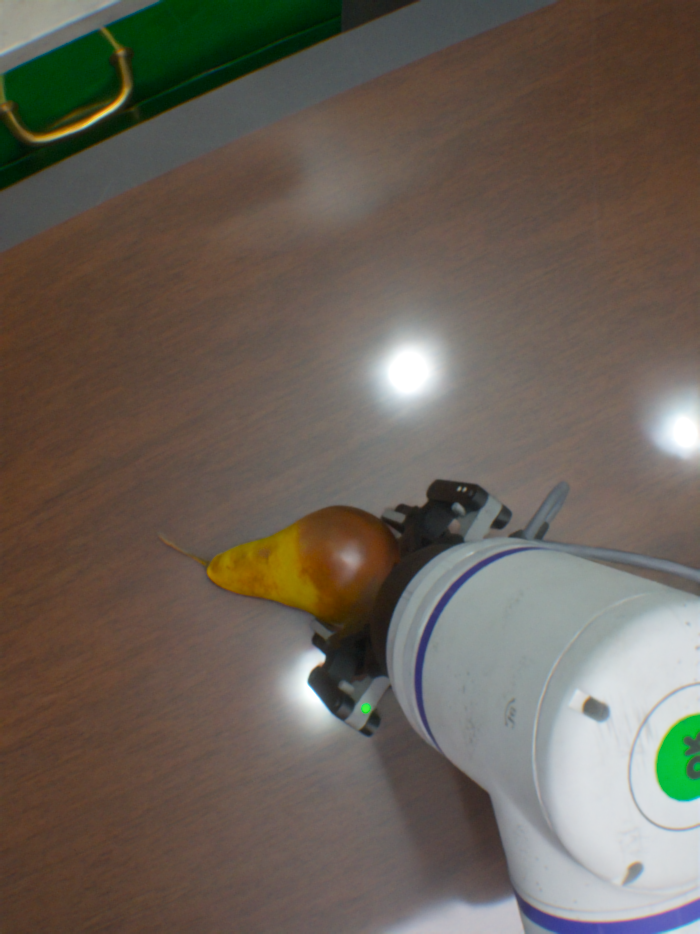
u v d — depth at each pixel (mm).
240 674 725
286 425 750
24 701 722
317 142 780
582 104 785
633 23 795
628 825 372
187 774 716
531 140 780
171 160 779
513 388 754
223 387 753
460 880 706
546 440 749
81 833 709
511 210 772
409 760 717
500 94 786
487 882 706
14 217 773
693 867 382
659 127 783
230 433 749
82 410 751
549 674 385
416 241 769
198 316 761
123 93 849
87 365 755
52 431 749
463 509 617
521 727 390
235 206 772
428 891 705
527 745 384
